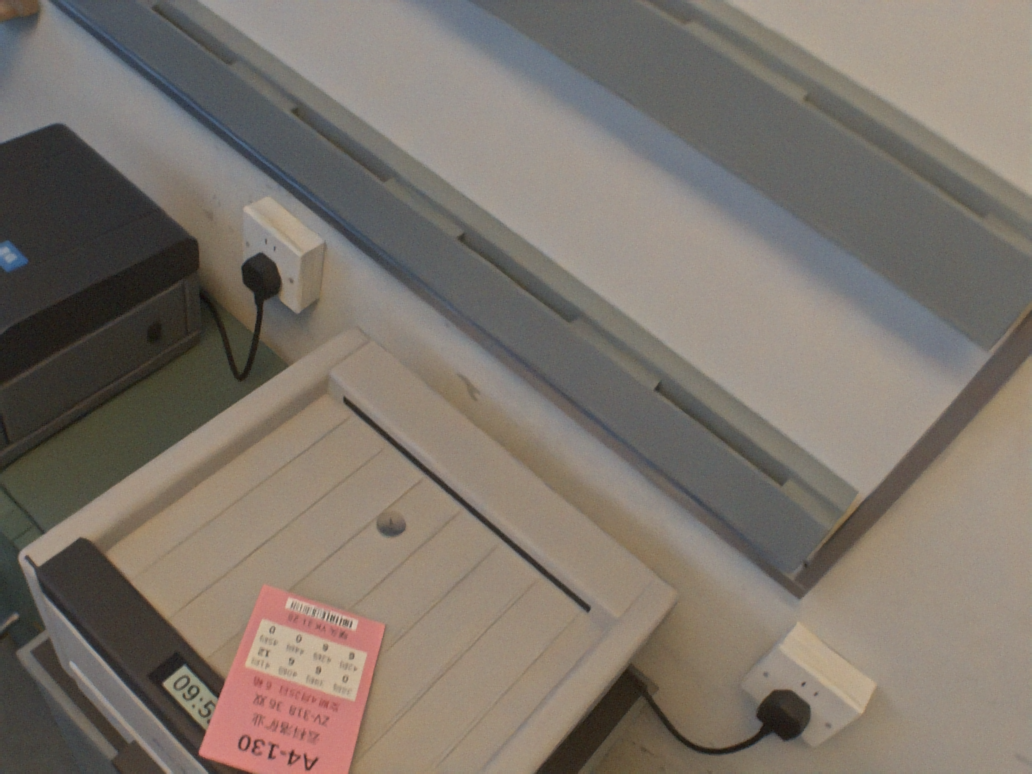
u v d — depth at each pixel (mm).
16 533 907
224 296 1153
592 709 929
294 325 1080
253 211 952
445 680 746
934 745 776
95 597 692
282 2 786
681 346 708
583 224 706
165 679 667
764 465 683
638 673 989
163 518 775
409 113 760
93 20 919
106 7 891
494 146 721
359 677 716
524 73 665
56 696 844
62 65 1119
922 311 567
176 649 683
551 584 816
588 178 680
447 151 756
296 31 794
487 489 829
